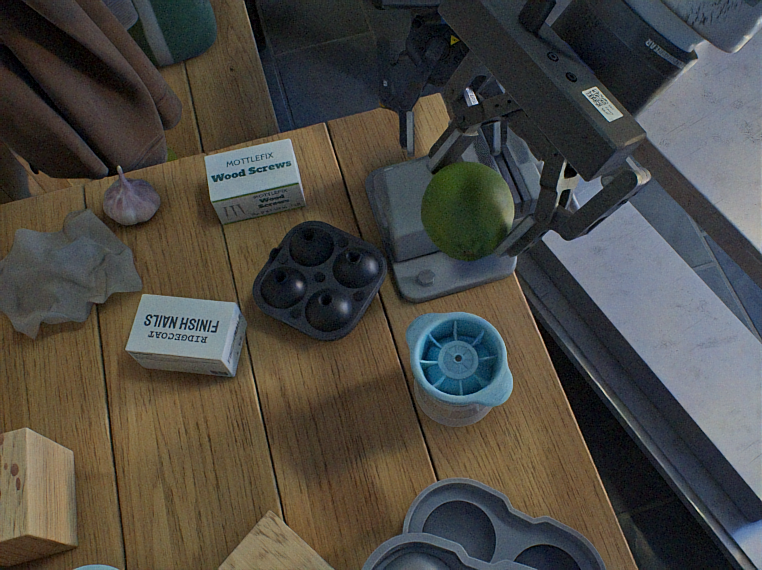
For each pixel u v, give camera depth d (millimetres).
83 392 706
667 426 1430
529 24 350
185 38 1425
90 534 645
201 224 790
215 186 751
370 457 670
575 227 431
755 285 1729
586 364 1505
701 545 1469
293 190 762
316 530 642
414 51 637
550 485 654
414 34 636
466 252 468
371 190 787
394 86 2040
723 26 350
